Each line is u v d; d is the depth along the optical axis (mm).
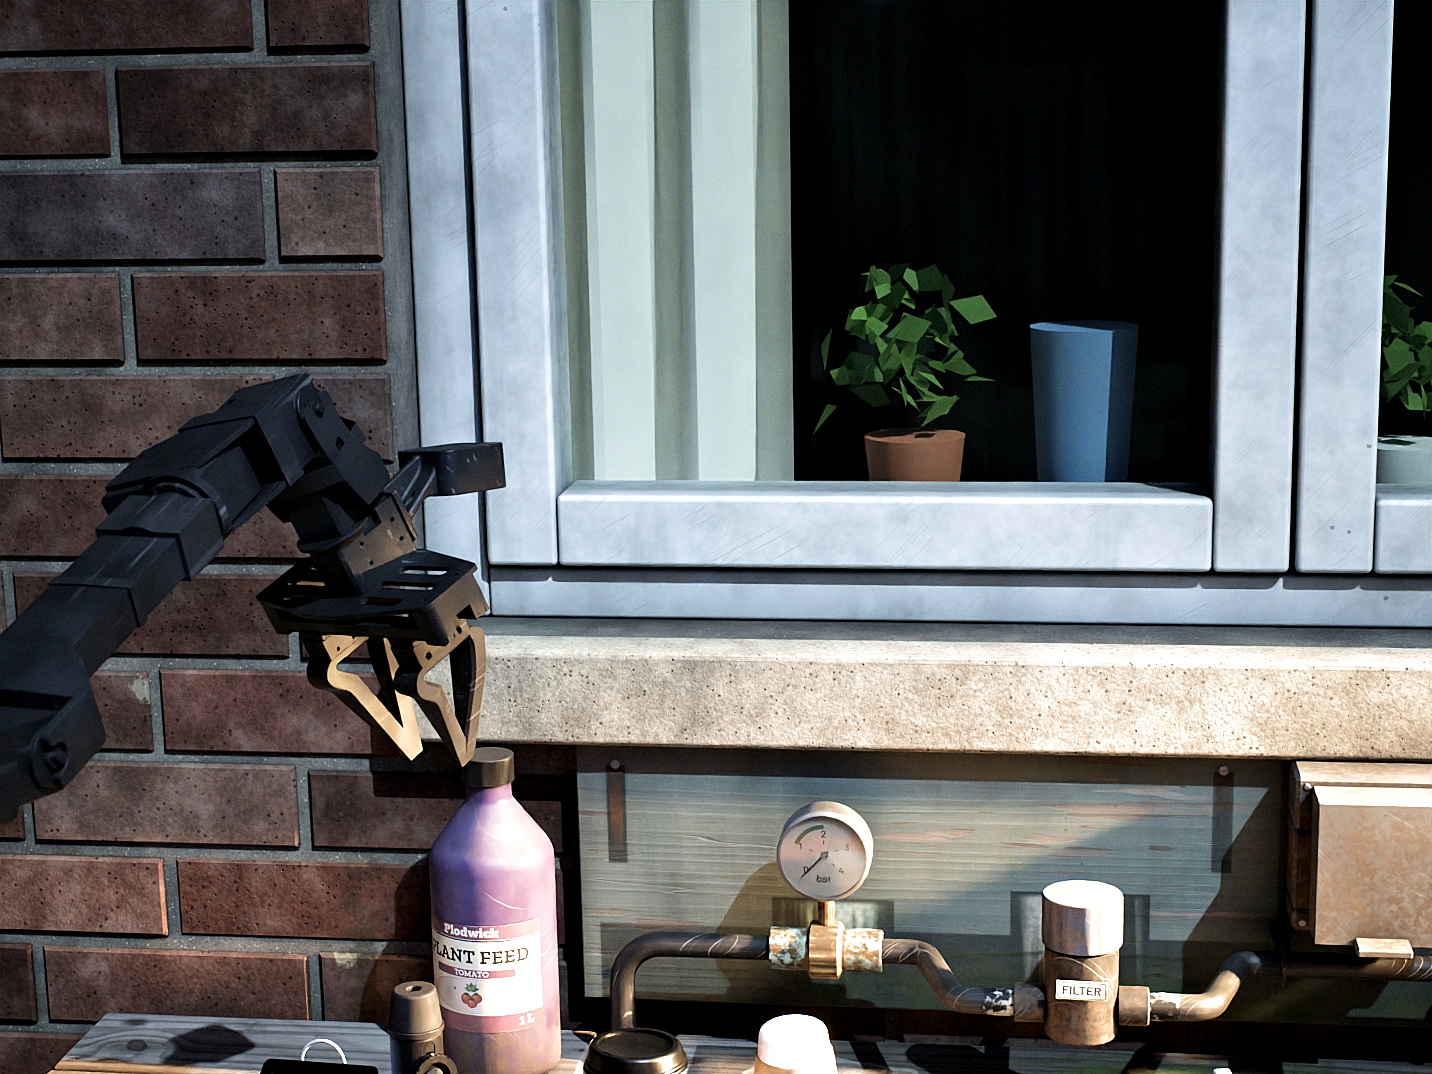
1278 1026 1750
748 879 1762
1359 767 1650
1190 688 1665
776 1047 1512
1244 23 1651
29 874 1866
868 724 1704
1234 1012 1731
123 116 1726
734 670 1709
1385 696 1647
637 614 1815
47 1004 1893
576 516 1793
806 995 1775
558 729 1737
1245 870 1708
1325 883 1604
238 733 1817
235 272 1742
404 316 1769
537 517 1797
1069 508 1739
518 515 1799
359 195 1715
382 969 1840
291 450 1201
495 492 1798
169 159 1734
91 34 1719
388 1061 1755
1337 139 1659
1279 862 1703
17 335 1774
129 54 1722
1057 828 1721
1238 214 1679
